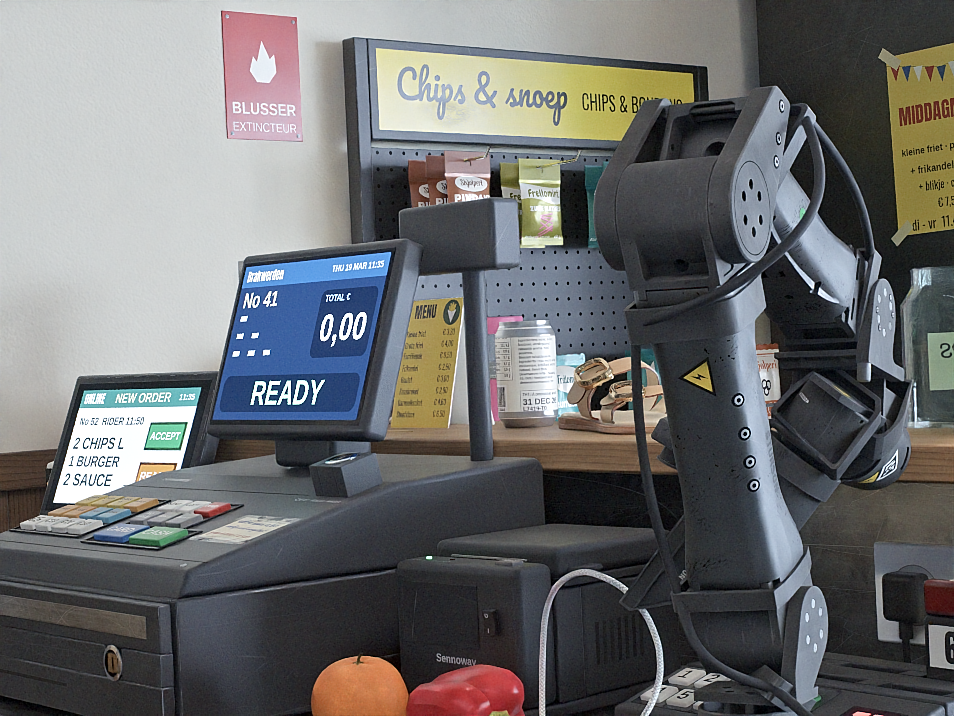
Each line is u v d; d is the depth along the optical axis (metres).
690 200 1.080
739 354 1.114
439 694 1.353
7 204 2.511
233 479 1.852
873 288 1.296
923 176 3.147
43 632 1.660
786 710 1.150
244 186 2.750
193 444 2.149
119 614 1.558
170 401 2.203
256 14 2.767
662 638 1.617
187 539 1.643
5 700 1.749
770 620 1.149
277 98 2.788
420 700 1.365
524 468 1.773
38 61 2.544
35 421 2.530
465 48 2.958
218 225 2.720
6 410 2.503
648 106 1.167
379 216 2.857
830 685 1.364
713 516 1.148
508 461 1.768
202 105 2.707
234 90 2.740
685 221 1.083
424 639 1.574
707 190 1.077
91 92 2.594
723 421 1.122
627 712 1.421
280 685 1.585
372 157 2.851
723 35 3.412
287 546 1.600
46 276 2.545
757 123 1.107
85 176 2.585
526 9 3.109
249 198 2.755
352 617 1.634
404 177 2.889
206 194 2.708
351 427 1.751
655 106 1.164
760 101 1.124
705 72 3.306
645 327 1.113
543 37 3.132
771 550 1.143
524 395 2.079
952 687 1.333
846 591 1.659
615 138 3.162
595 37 3.208
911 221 3.169
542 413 2.082
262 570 1.584
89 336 2.584
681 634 1.810
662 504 1.822
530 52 3.045
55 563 1.701
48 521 1.828
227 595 1.555
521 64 3.031
